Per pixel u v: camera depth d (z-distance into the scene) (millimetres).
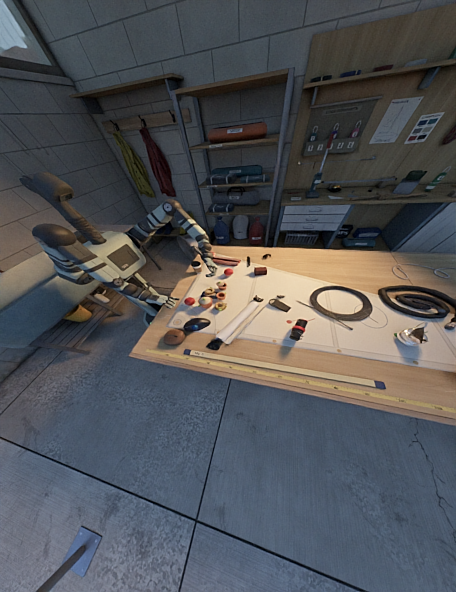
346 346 697
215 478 957
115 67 1447
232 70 1345
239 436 1075
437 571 711
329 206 1706
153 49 1327
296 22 1121
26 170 1398
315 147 1596
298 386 612
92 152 1847
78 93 1487
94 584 764
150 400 1267
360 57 1180
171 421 1164
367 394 576
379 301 839
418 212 1756
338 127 1497
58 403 1313
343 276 986
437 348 658
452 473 890
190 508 890
